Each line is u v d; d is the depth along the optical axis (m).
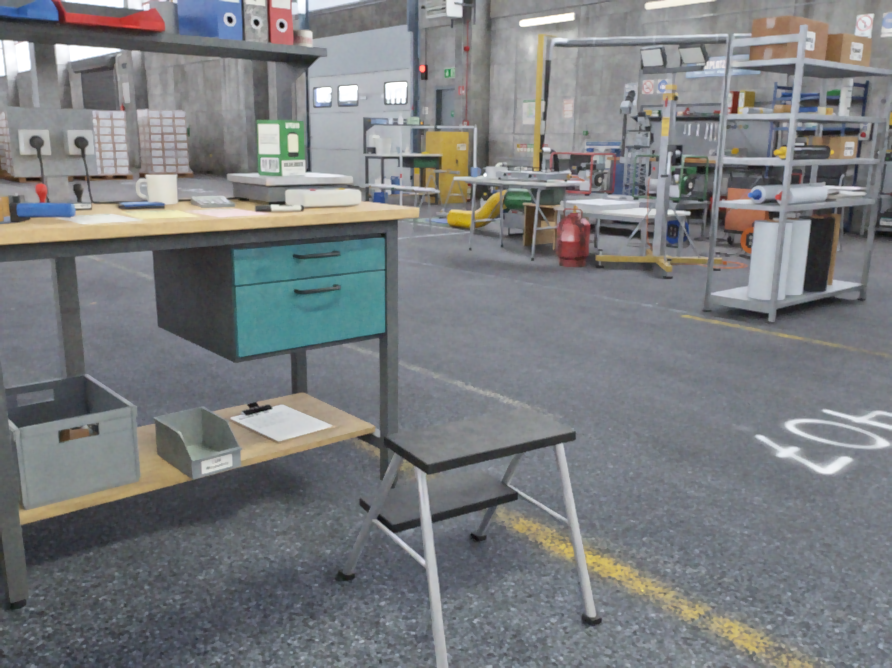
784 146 5.176
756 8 11.240
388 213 2.404
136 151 28.626
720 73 11.771
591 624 1.939
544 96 11.140
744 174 10.963
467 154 14.681
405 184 17.714
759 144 11.484
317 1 19.652
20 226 1.845
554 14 13.976
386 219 2.404
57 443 2.092
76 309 2.597
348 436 2.653
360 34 18.194
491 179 8.026
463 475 2.215
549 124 14.413
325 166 20.071
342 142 19.351
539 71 10.938
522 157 14.679
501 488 2.135
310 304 2.353
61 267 2.545
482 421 1.973
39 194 2.158
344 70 18.866
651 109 12.713
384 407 2.619
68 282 2.566
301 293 2.290
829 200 5.614
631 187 12.406
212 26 2.387
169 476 2.296
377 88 17.996
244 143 23.314
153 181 2.440
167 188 2.454
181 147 22.171
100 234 1.890
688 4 12.019
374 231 2.445
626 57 12.979
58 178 2.491
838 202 5.498
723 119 5.275
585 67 13.629
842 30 10.419
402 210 2.435
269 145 2.546
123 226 1.920
